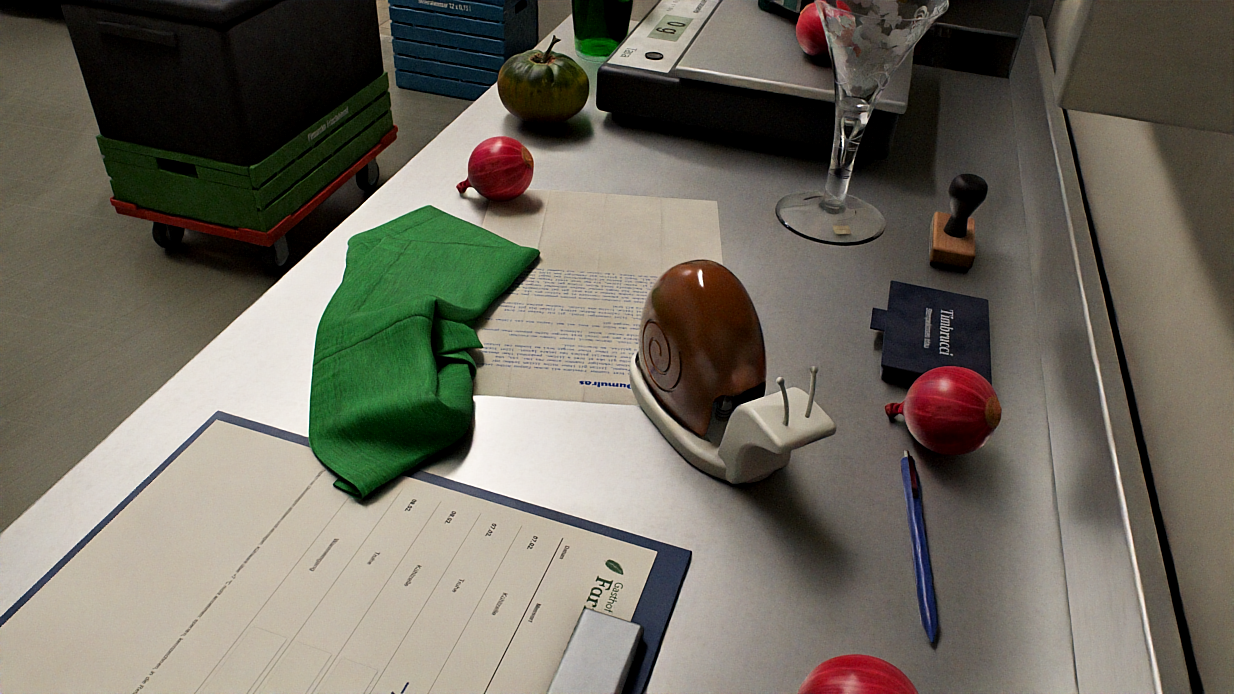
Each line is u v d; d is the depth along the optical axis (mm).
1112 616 448
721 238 812
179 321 2048
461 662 462
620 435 605
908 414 596
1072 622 502
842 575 524
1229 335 473
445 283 725
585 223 819
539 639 475
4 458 1695
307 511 534
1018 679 476
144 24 1830
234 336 665
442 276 733
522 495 558
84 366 1910
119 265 2207
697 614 497
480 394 629
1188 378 511
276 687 445
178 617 474
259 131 1959
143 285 2148
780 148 964
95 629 465
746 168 923
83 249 2253
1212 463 460
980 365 662
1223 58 262
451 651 467
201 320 2055
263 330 672
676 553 526
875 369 676
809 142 932
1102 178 772
